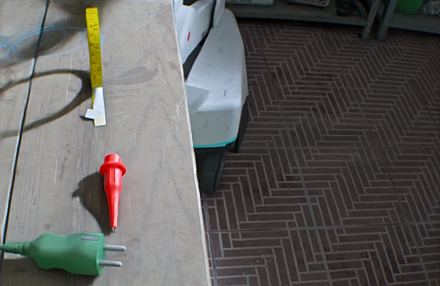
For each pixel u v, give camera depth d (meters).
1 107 0.551
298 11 2.148
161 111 0.556
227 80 1.380
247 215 1.574
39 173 0.494
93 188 0.485
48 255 0.409
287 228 1.550
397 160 1.759
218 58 1.441
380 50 2.200
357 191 1.656
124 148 0.519
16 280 0.420
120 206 0.474
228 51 1.466
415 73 2.113
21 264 0.430
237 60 1.441
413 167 1.742
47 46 0.625
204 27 1.487
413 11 2.213
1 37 0.637
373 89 2.007
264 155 1.734
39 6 0.687
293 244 1.514
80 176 0.494
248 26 2.232
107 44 0.630
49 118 0.542
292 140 1.787
